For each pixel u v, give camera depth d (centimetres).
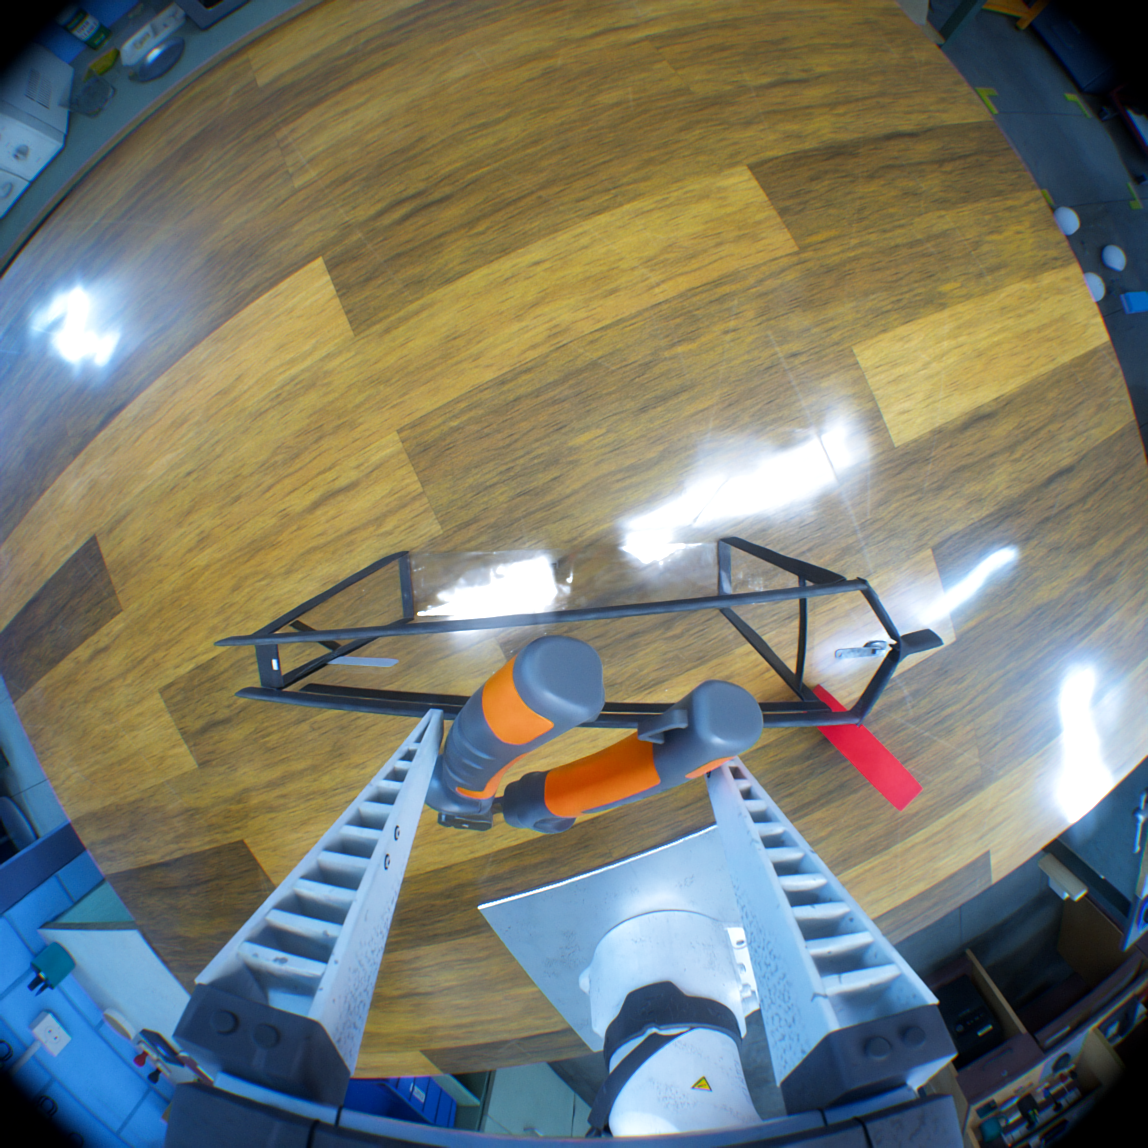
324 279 43.1
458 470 44.8
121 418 45.9
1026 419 40.9
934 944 147.5
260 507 46.1
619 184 40.7
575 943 49.3
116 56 51.2
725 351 42.3
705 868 47.4
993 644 43.9
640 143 40.0
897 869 47.4
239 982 7.0
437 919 50.8
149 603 48.2
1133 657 42.8
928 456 42.2
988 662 44.1
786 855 10.9
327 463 45.3
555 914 48.9
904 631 44.3
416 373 43.9
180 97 40.4
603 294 42.2
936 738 45.4
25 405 46.5
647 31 37.8
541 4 37.8
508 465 44.5
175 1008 62.5
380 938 9.7
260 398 44.9
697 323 42.1
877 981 7.3
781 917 9.1
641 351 42.7
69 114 53.9
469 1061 54.5
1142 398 117.5
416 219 42.1
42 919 68.2
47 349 45.4
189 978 56.7
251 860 51.6
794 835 11.5
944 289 39.9
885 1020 6.2
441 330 43.3
